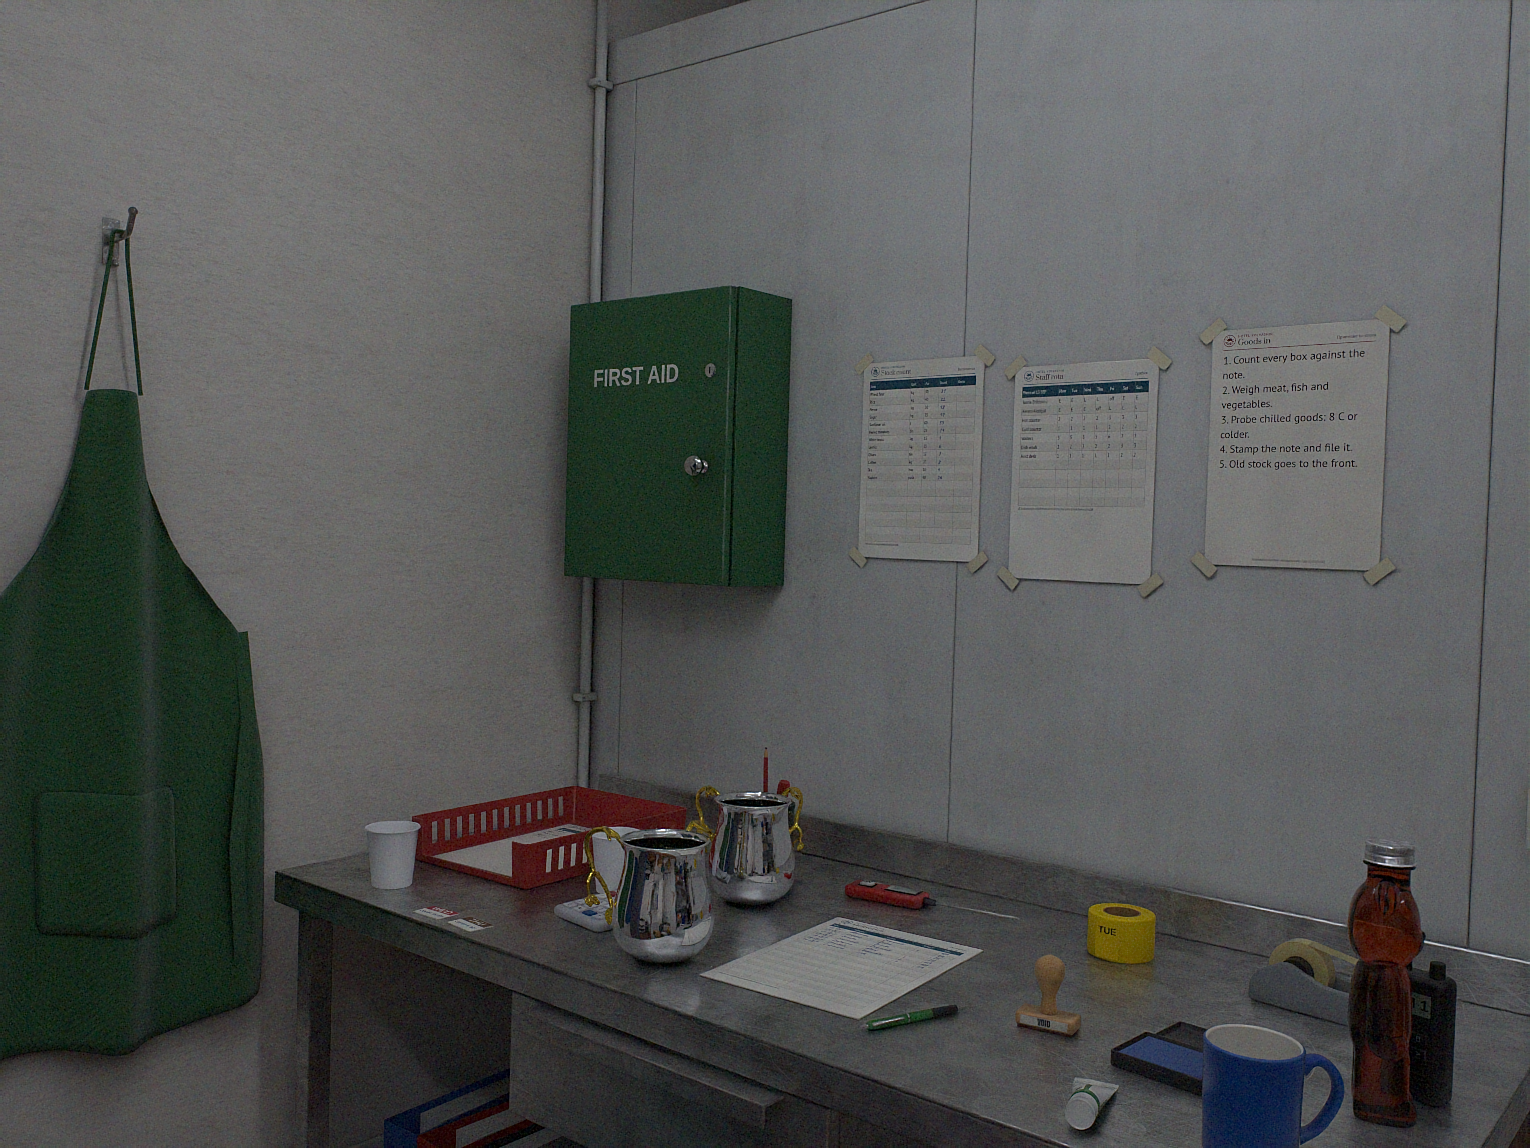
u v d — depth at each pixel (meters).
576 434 2.220
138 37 1.745
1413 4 1.534
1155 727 1.737
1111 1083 1.237
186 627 1.807
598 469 2.187
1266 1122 1.060
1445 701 1.517
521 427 2.276
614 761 2.381
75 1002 1.702
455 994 2.218
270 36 1.889
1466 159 1.500
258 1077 1.944
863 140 2.028
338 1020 2.045
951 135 1.929
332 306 1.984
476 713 2.227
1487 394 1.488
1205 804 1.695
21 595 1.628
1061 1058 1.293
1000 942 1.658
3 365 1.635
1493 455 1.484
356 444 2.026
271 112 1.895
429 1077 2.183
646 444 2.116
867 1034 1.340
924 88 1.958
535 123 2.271
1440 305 1.518
